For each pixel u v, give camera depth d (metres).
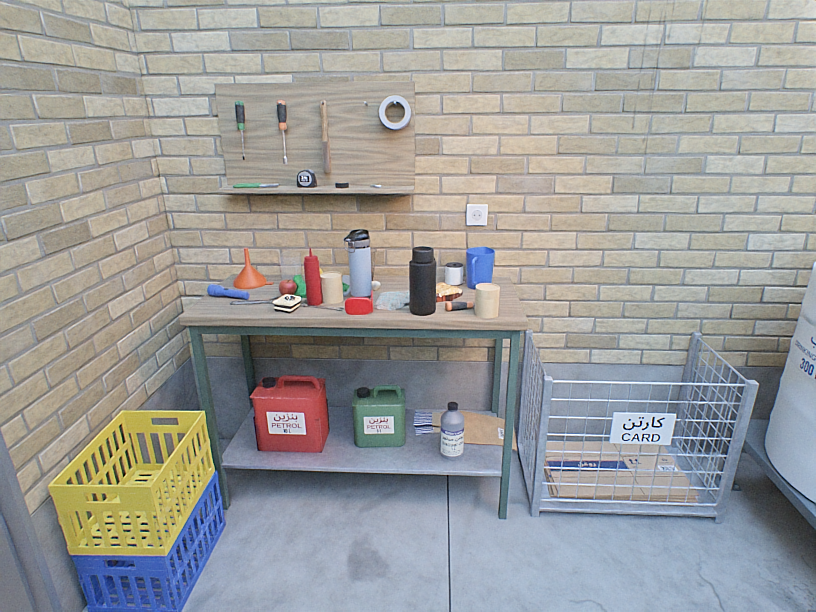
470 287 2.050
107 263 1.811
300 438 2.100
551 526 2.032
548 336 2.293
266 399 2.042
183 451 1.701
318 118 1.997
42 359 1.519
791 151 1.967
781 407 1.858
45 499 1.542
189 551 1.752
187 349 2.395
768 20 1.822
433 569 1.847
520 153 2.024
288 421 2.073
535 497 2.045
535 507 2.062
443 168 2.062
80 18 1.664
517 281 2.215
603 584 1.784
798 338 1.761
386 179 2.065
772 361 2.278
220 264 2.262
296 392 2.072
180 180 2.135
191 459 1.767
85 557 1.608
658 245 2.123
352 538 1.983
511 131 1.998
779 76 1.880
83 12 1.676
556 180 2.052
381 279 2.175
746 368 2.295
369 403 2.090
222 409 2.525
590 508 2.059
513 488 2.236
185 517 1.716
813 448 1.693
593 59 1.893
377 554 1.911
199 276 2.284
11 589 1.548
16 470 1.431
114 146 1.844
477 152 2.032
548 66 1.910
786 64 1.864
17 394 1.430
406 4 1.866
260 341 2.382
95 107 1.738
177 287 2.301
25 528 1.458
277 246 2.216
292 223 2.174
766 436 1.992
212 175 2.125
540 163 2.033
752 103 1.915
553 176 2.052
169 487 1.609
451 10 1.861
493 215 2.117
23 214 1.442
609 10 1.834
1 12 1.362
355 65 1.945
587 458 2.294
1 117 1.368
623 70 1.903
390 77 1.953
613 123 1.966
